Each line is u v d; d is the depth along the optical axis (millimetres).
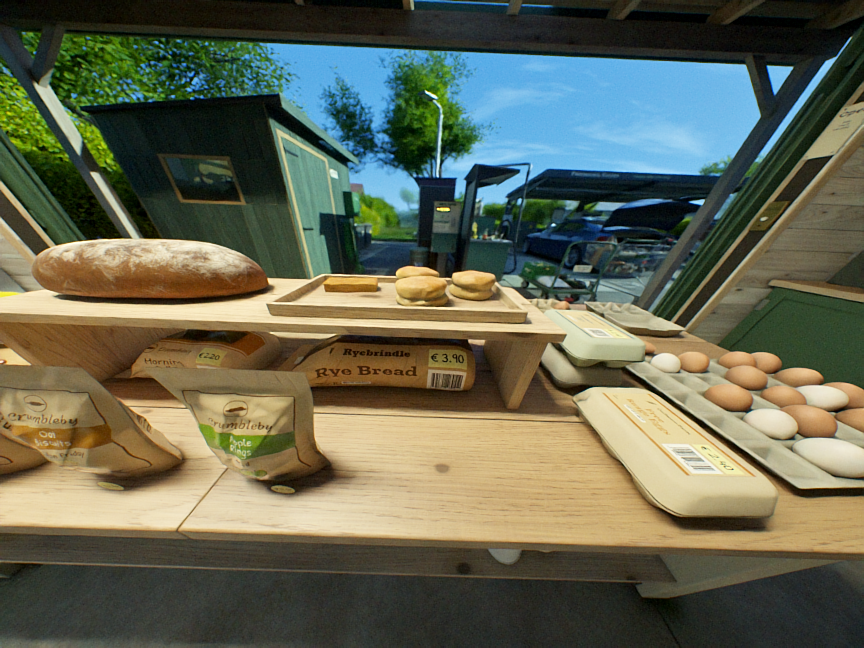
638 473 227
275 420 186
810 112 888
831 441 252
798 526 217
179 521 203
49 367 166
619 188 7649
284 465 209
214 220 2274
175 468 245
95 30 1441
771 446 280
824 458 250
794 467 262
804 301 1014
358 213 3762
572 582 618
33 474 234
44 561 512
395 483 239
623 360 327
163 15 1364
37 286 1205
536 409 344
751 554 208
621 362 336
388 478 244
